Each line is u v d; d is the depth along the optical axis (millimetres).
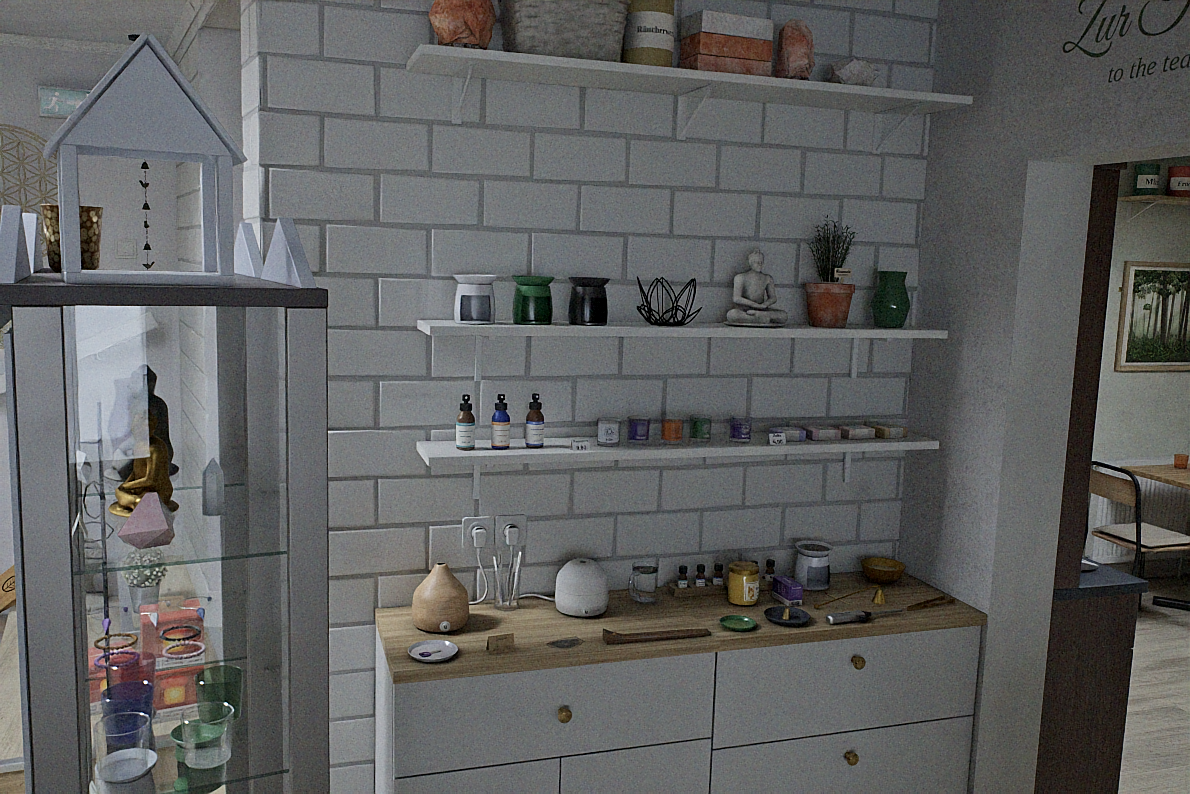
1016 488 2559
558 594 2487
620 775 2339
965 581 2673
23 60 3821
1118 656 2915
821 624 2476
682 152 2583
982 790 2661
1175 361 5774
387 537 2480
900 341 2862
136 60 1244
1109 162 2423
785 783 2486
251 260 1778
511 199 2462
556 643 2300
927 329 2675
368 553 2471
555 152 2480
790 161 2679
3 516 4015
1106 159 2361
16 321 1180
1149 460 5708
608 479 2642
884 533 2934
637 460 2660
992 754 2655
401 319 2418
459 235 2434
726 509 2765
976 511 2628
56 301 1192
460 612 2350
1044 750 2876
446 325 2264
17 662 3489
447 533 2527
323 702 1410
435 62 2215
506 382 2521
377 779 2497
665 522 2710
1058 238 2493
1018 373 2512
